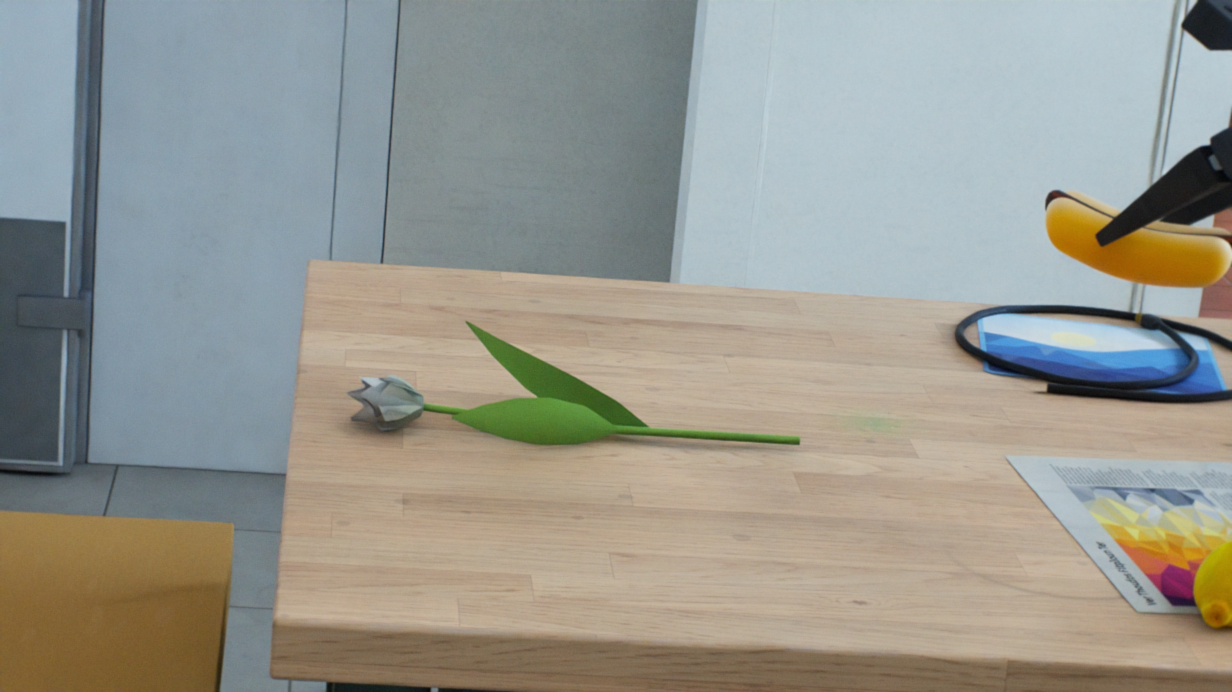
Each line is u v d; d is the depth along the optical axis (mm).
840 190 4213
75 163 4237
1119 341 2406
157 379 4436
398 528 1833
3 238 4262
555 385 2067
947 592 1813
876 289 4285
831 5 4114
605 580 1779
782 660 1705
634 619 1722
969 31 4199
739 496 1951
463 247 4407
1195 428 2194
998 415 2181
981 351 2316
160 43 4275
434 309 2317
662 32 4328
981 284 4341
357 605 1704
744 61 4084
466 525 1850
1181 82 4328
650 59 4340
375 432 2011
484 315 2314
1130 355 2368
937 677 1717
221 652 2376
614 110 4360
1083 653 1735
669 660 1699
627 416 2047
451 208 4387
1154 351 2386
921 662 1713
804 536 1887
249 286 4402
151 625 2352
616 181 4394
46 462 4377
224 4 4265
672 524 1886
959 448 2095
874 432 2113
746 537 1875
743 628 1724
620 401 2129
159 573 2462
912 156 4233
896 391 2216
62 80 4198
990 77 4234
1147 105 4336
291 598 1705
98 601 2391
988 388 2246
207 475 4466
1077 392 2246
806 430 2103
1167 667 1728
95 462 4470
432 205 4383
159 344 4419
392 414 2000
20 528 2533
